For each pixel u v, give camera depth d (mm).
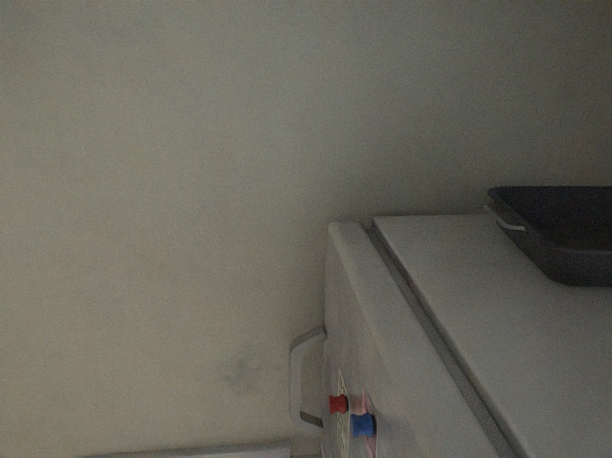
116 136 975
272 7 921
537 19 969
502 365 598
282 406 1227
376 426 666
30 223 1019
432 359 611
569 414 533
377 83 982
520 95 1015
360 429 665
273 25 931
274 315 1140
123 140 978
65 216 1020
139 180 1007
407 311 705
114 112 959
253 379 1193
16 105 942
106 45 920
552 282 776
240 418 1227
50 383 1148
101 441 1213
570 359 612
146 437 1221
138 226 1040
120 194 1014
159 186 1015
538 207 967
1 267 1046
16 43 908
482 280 777
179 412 1206
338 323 904
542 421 523
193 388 1187
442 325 674
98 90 944
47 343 1114
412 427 532
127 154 988
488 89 1005
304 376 1203
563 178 1085
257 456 1257
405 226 959
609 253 718
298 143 1009
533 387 566
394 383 589
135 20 910
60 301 1082
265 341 1161
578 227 961
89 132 968
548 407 540
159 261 1071
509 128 1036
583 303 725
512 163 1063
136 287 1087
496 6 954
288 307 1136
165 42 926
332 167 1032
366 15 939
